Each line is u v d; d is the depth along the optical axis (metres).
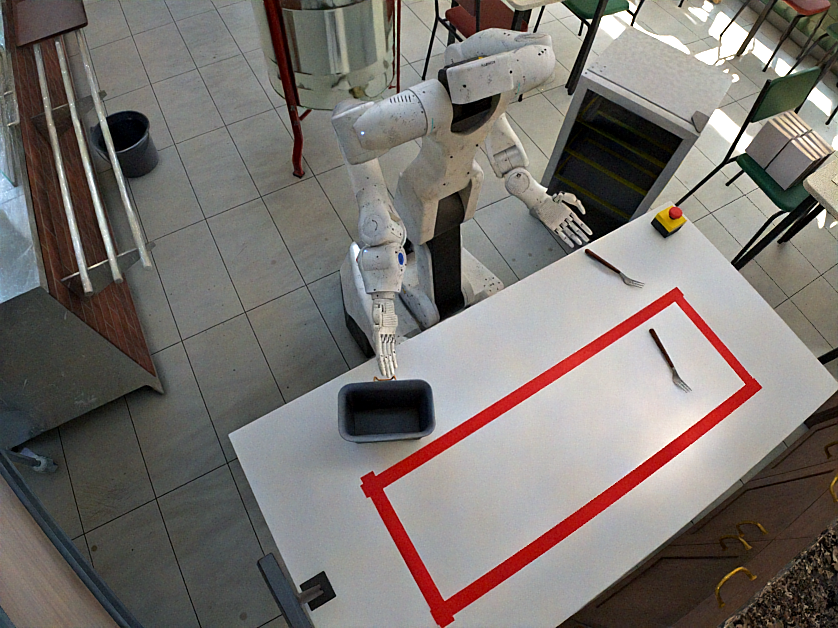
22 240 1.282
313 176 2.576
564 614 1.015
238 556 1.745
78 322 1.407
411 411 1.206
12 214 1.321
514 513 1.109
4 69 1.616
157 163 2.581
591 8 2.632
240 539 1.772
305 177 2.570
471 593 1.030
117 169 1.536
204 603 1.667
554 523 1.102
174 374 2.052
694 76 1.783
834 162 1.770
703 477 1.158
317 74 2.046
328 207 2.484
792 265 2.441
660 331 1.337
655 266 1.436
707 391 1.261
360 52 2.008
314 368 2.091
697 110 1.691
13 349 1.348
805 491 1.378
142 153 2.433
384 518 1.095
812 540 1.022
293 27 1.860
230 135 2.696
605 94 1.744
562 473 1.154
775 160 2.047
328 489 1.119
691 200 2.609
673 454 1.182
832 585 0.957
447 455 1.165
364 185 1.144
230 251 2.343
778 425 1.223
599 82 1.731
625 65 1.787
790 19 3.364
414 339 1.299
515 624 1.004
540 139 2.765
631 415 1.225
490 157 1.338
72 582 1.380
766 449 1.193
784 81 1.872
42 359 1.450
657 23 3.385
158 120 2.737
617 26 3.333
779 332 1.350
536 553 1.071
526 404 1.229
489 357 1.284
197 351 2.104
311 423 1.187
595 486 1.142
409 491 1.124
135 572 1.698
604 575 1.053
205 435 1.942
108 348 1.581
